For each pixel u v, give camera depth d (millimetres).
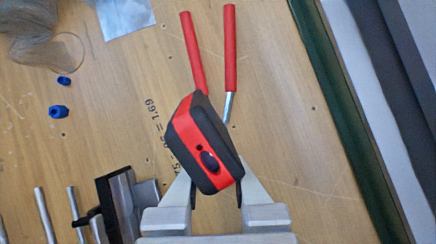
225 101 304
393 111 231
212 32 316
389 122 231
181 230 110
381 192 260
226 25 300
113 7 330
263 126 307
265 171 305
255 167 306
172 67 320
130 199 293
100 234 235
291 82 305
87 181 328
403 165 229
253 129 308
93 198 326
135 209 306
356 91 235
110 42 330
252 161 307
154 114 321
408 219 227
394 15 215
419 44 202
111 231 251
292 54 306
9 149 340
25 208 336
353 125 269
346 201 295
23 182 337
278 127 305
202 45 317
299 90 304
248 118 309
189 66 318
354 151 288
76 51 334
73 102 333
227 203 309
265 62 309
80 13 335
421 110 229
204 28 318
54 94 336
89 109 330
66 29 337
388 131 231
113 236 256
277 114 305
